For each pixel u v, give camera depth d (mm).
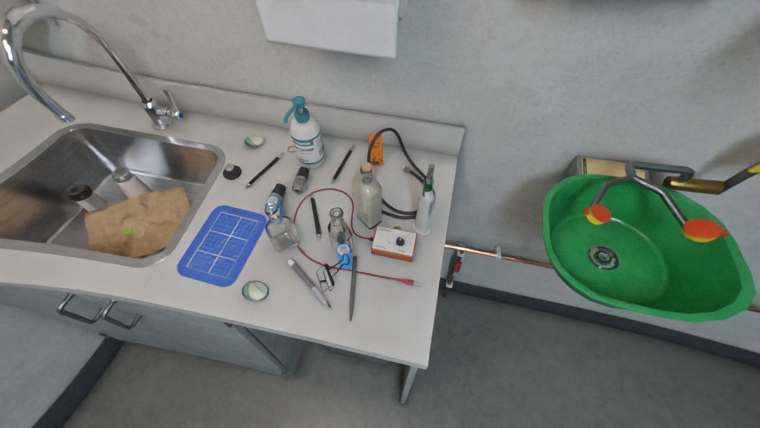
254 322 745
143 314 1005
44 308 1148
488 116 861
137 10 856
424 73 806
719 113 759
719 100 740
